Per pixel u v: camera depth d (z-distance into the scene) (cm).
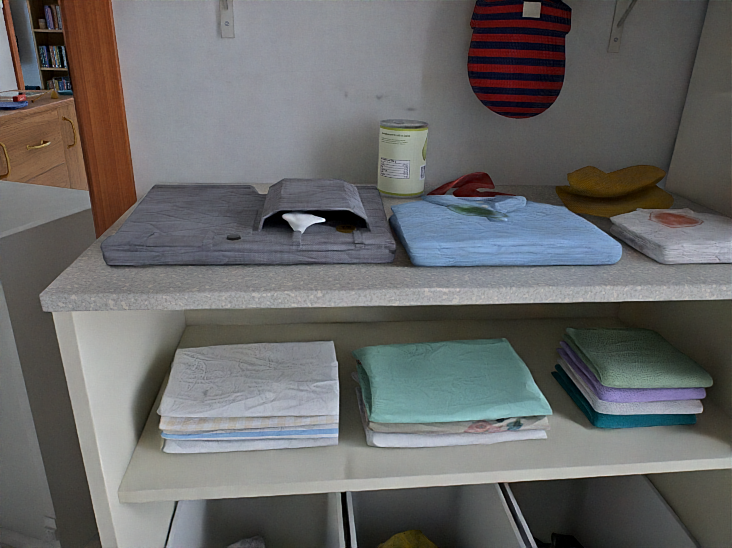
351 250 57.6
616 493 106.0
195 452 67.5
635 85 93.0
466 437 70.8
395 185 83.8
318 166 92.3
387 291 53.0
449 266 59.1
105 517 60.4
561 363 84.9
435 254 57.2
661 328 94.5
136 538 68.9
